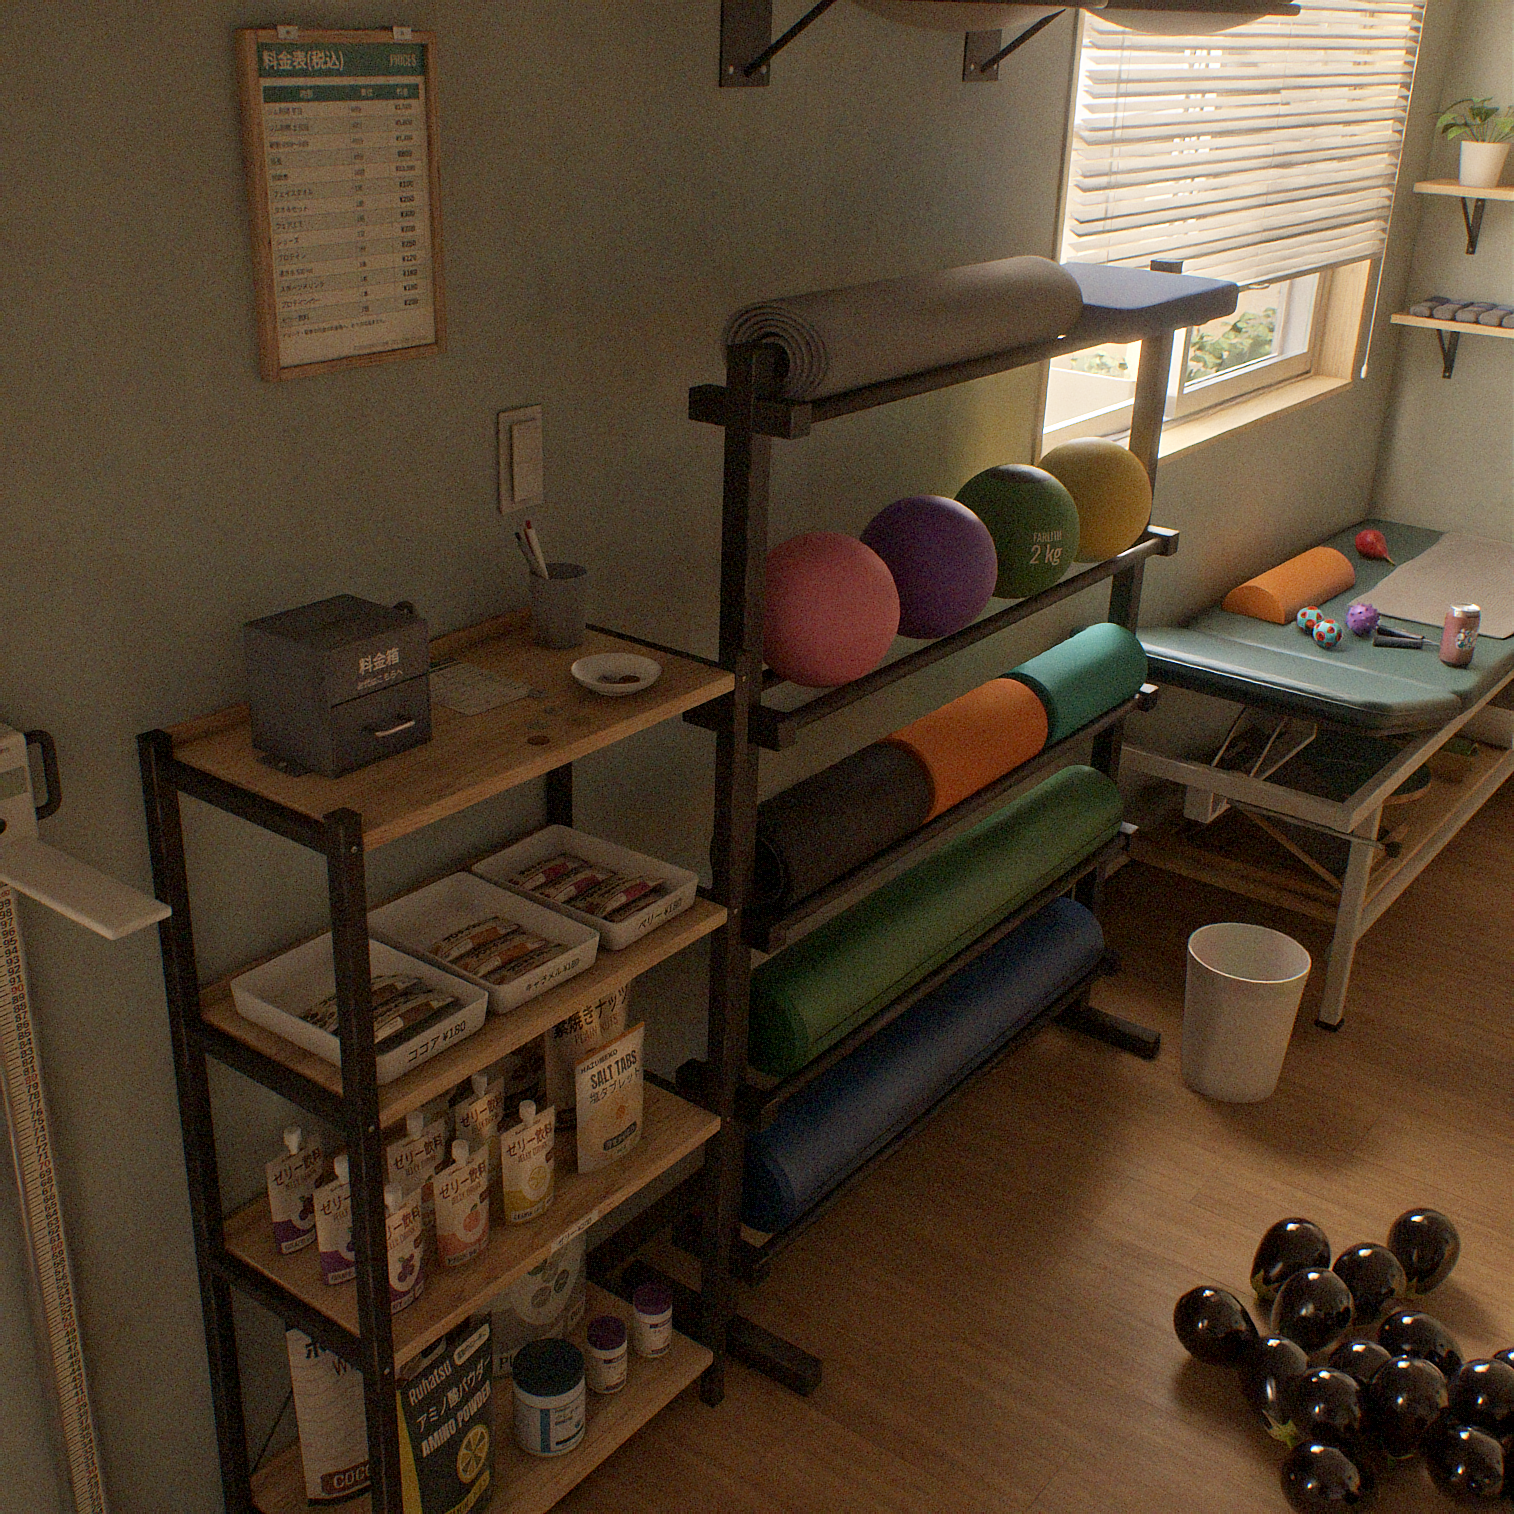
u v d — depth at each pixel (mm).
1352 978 3540
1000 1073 3181
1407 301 4496
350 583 1876
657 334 2172
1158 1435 2383
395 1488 1865
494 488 2014
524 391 2011
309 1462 2070
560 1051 2126
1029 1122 3044
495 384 1971
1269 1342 2404
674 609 2350
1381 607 3887
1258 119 3369
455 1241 1919
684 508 2309
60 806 1659
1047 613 3285
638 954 1984
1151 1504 2272
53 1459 1868
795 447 2477
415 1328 1844
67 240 1512
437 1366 1991
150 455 1636
